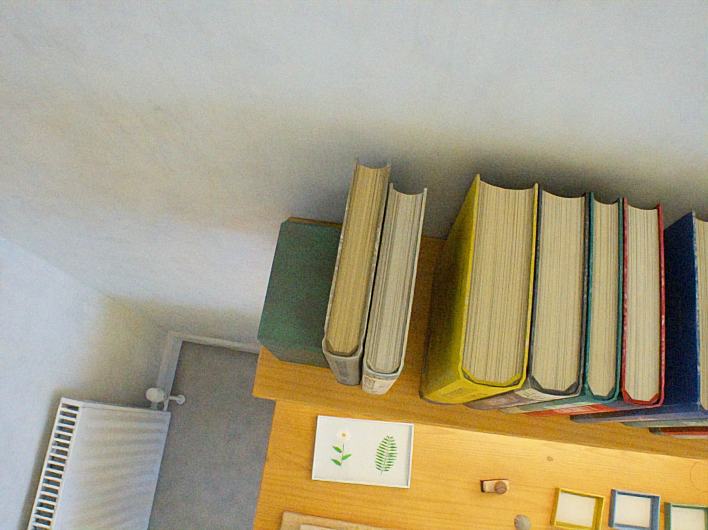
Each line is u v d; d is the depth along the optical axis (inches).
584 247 13.66
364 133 15.85
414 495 41.70
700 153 13.58
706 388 12.60
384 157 17.07
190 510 68.63
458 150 15.90
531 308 13.26
